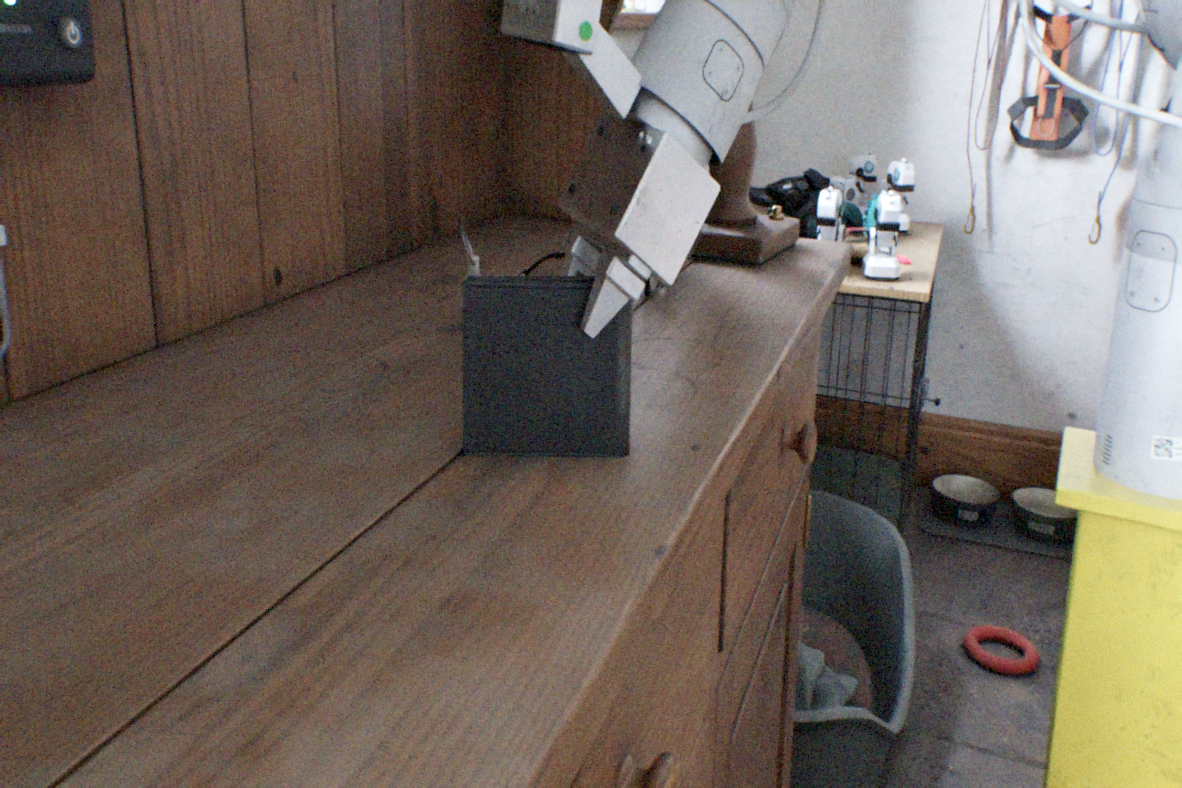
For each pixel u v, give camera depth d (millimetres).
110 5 733
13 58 628
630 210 568
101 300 748
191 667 428
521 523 551
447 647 443
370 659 434
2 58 622
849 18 2846
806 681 1859
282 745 384
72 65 666
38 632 449
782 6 594
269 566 503
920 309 2162
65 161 709
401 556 515
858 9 2833
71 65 665
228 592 481
